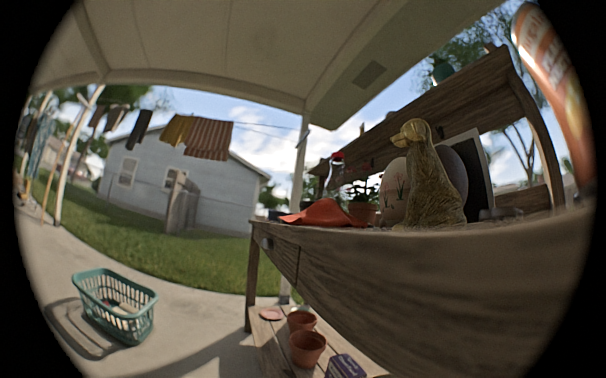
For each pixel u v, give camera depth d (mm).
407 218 183
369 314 98
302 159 1844
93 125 794
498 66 159
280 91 1926
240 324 912
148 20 598
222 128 1273
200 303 1027
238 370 444
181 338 519
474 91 286
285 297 1448
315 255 203
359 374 230
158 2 469
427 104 425
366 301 106
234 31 1067
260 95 1806
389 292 90
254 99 1844
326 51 1298
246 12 883
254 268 977
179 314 748
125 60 918
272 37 1172
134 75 1133
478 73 224
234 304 1208
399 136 229
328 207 300
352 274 131
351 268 135
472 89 285
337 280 148
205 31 998
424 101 418
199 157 1177
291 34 1139
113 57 749
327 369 301
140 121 1117
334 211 284
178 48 1106
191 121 1434
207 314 904
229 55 1351
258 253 1011
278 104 1922
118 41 591
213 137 1214
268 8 866
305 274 217
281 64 1505
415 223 169
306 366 384
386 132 639
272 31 1105
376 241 73
